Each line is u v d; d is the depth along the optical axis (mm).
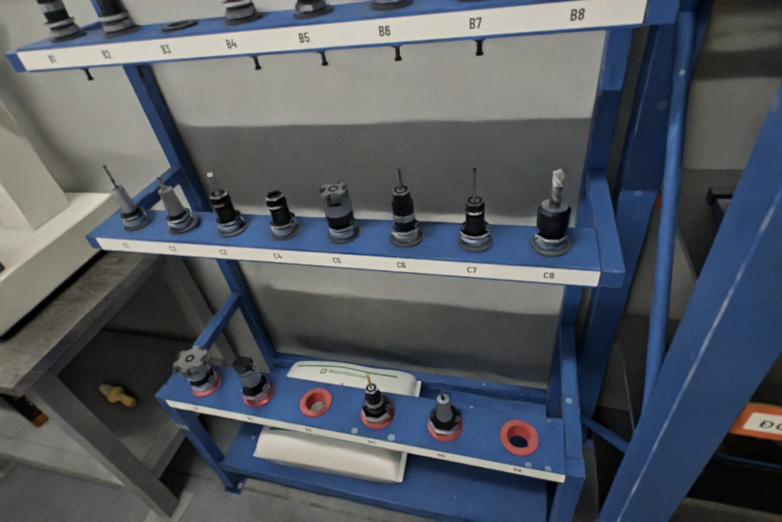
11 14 970
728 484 716
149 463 1262
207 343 1201
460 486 1152
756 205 336
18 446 1365
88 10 916
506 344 1237
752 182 344
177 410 1105
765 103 712
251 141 1021
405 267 697
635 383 899
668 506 603
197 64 930
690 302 448
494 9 498
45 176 1099
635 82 741
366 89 870
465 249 672
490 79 798
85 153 1186
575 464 821
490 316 1183
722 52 684
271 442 1184
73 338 963
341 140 957
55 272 1057
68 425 1001
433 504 1127
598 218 697
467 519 1072
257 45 596
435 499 1136
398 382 1257
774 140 318
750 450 749
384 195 1021
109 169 1201
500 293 1121
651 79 671
